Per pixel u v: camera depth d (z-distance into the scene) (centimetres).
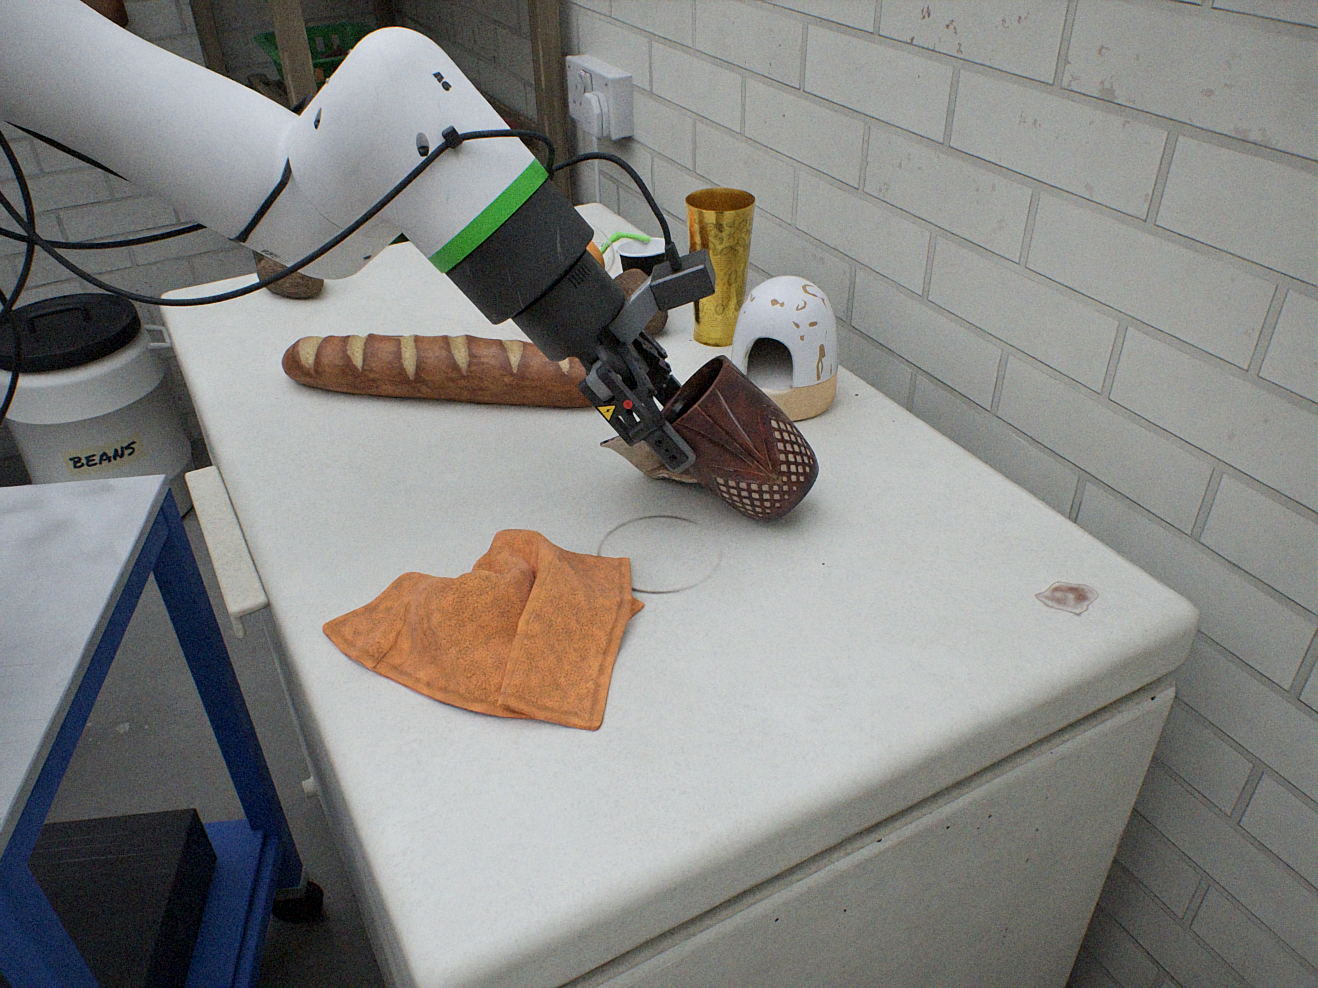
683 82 132.3
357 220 67.8
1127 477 88.1
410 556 81.1
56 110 68.0
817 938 70.4
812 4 105.9
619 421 74.5
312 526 84.5
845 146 107.9
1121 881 103.6
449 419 97.6
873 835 68.1
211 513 90.6
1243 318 74.6
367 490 88.5
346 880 155.5
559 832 60.1
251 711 183.5
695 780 62.9
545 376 96.8
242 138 72.4
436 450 93.3
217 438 96.5
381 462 92.0
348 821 80.3
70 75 67.1
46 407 202.3
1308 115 66.6
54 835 124.4
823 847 64.5
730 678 69.7
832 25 104.2
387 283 123.2
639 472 89.8
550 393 97.1
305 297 119.8
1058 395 92.2
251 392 102.7
